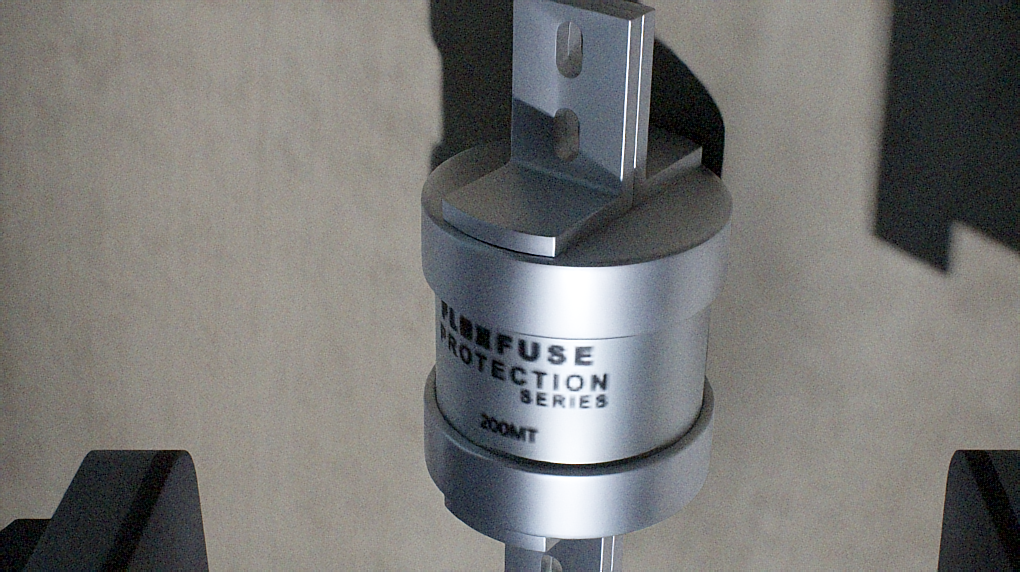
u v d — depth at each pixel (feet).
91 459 0.373
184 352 0.728
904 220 0.477
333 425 0.682
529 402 0.474
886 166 0.473
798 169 0.492
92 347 0.773
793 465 0.538
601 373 0.467
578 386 0.469
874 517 0.525
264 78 0.625
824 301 0.505
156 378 0.750
